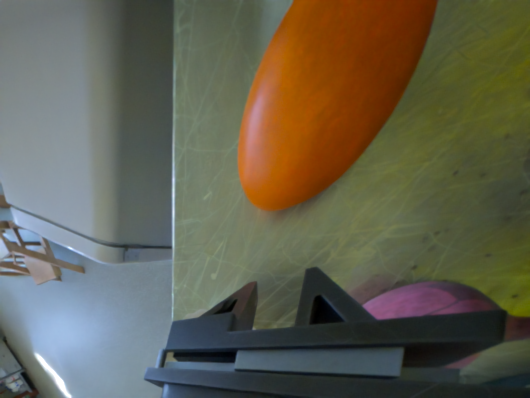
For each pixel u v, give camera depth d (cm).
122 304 131.7
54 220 49.8
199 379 7.1
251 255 16.8
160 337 131.3
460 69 8.8
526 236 10.2
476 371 13.9
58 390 319.4
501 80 8.5
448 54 8.7
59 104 34.3
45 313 193.2
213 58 12.0
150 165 44.7
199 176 15.5
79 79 30.9
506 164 9.4
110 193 40.8
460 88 9.0
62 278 148.4
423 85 9.4
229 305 9.0
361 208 12.4
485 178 9.9
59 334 203.8
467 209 10.6
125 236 49.9
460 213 10.8
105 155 36.4
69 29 28.2
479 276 11.6
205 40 11.8
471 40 8.4
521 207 9.8
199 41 11.9
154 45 32.5
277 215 14.5
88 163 37.5
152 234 58.9
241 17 10.7
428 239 11.8
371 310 12.2
